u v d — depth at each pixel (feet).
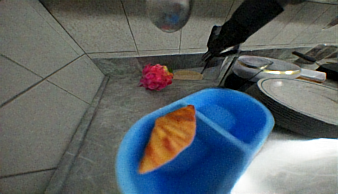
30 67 0.514
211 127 0.453
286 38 1.685
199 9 0.982
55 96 0.599
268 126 0.447
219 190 0.274
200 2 0.934
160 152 0.305
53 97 0.585
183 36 1.183
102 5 0.786
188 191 0.318
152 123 0.541
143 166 0.297
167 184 0.367
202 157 0.515
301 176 0.470
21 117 0.425
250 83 1.224
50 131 0.517
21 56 0.490
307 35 1.758
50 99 0.565
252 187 0.435
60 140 0.552
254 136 0.419
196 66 1.621
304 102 0.660
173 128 0.336
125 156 0.343
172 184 0.370
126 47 1.122
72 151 0.526
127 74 1.473
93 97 0.970
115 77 1.306
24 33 0.534
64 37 0.824
